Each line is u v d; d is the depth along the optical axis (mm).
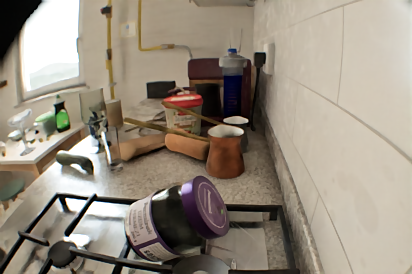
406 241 91
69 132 1220
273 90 545
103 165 503
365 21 114
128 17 1063
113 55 1191
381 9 90
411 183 92
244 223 339
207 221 211
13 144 1128
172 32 1136
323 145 229
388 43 96
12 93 1241
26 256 231
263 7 648
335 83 188
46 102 1325
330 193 208
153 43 1168
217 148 438
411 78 83
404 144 98
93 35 1102
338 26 159
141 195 402
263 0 633
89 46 1140
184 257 276
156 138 597
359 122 150
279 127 478
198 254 282
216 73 640
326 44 195
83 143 636
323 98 222
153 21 1092
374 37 109
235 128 472
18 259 220
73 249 228
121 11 1035
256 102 939
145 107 1007
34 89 1298
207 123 723
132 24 1089
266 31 618
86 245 276
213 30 1134
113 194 401
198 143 501
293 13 298
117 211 352
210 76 645
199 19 1096
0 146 942
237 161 452
